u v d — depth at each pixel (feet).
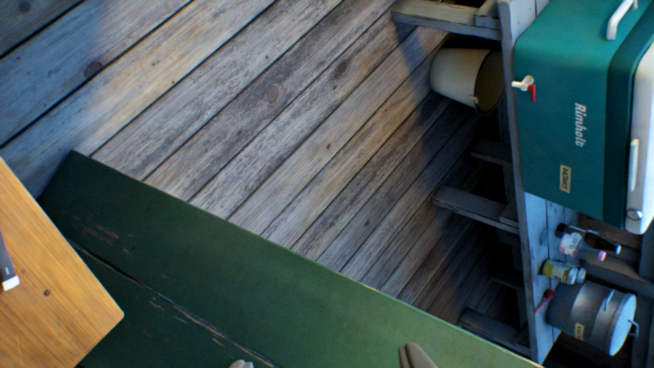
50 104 4.342
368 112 7.107
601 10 6.100
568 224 8.977
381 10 6.773
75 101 4.472
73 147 4.557
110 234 3.977
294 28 5.881
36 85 4.234
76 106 4.488
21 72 4.137
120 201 4.055
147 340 3.523
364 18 6.598
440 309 9.984
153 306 3.599
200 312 3.440
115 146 4.813
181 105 5.165
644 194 6.263
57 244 1.856
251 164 5.954
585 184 6.649
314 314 3.134
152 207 3.909
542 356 9.839
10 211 1.722
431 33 7.616
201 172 5.521
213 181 5.656
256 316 3.275
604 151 6.203
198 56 5.156
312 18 6.022
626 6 5.765
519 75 6.251
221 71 5.377
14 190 1.714
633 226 6.598
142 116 4.918
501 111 8.976
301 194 6.628
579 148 6.379
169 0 4.811
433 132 8.302
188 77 5.140
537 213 7.918
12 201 1.719
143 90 4.859
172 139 5.192
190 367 3.330
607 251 9.801
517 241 10.589
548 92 6.162
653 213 6.754
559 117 6.280
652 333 9.971
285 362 3.100
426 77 7.806
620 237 9.436
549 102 6.235
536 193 7.218
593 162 6.383
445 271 9.736
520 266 11.139
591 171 6.479
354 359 2.951
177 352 3.403
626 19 5.900
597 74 5.681
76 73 4.419
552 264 8.532
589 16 6.085
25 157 4.314
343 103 6.729
